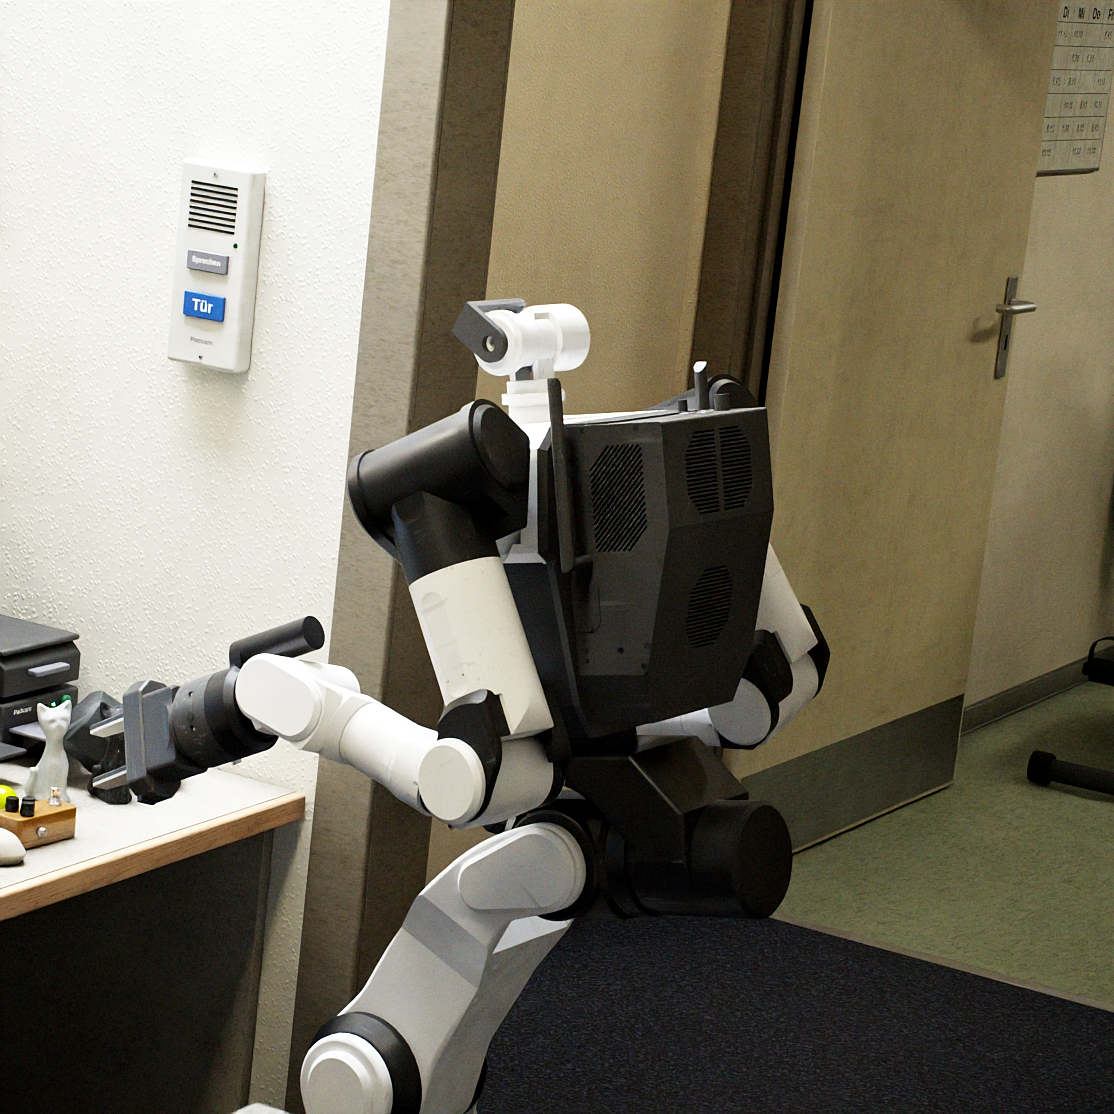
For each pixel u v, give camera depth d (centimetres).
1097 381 786.5
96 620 385.9
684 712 314.0
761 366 592.7
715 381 333.5
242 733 315.3
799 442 602.1
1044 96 672.1
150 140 373.8
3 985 396.5
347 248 362.5
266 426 370.7
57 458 385.8
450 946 326.6
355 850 370.2
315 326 365.8
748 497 315.4
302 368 367.4
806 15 607.2
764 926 590.4
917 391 644.9
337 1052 331.8
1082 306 767.4
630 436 304.4
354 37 358.8
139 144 374.6
